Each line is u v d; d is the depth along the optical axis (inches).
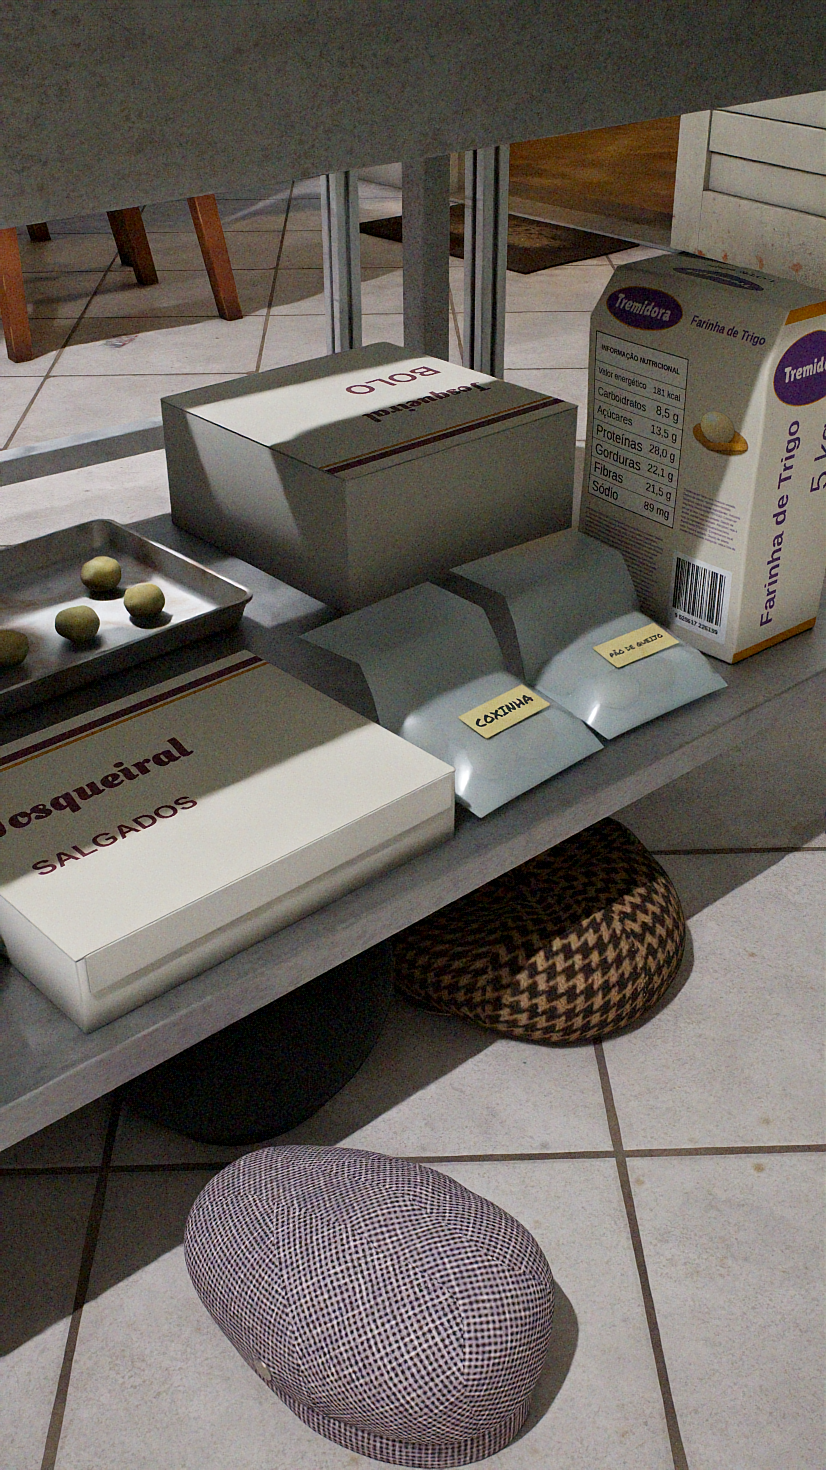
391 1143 44.41
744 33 35.66
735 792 60.58
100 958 33.94
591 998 46.44
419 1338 33.57
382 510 52.16
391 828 39.31
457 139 31.09
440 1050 47.80
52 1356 38.23
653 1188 42.90
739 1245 41.16
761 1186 42.95
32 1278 40.30
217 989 36.06
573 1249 41.06
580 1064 47.23
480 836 41.52
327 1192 37.37
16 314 108.60
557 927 47.14
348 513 51.14
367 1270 34.92
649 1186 42.96
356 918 38.42
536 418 55.65
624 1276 40.29
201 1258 38.00
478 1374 33.61
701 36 34.73
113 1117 45.35
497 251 74.43
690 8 34.14
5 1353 38.32
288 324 118.69
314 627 52.50
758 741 63.97
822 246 122.57
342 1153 39.44
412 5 29.06
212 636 51.94
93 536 57.79
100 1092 34.50
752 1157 43.89
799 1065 47.16
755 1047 47.86
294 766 40.47
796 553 49.72
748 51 36.00
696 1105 45.69
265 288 128.13
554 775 44.20
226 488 56.37
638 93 34.08
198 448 56.89
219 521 57.59
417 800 39.61
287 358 110.99
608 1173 43.39
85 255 138.44
